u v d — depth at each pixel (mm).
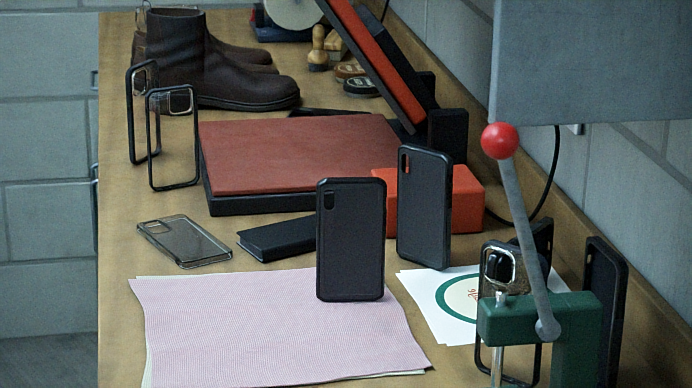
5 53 3078
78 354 3294
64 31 3085
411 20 2627
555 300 1279
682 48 1200
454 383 1414
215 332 1516
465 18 2225
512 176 1168
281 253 1719
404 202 1695
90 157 3218
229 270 1686
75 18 3078
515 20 1159
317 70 2589
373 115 2190
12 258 3280
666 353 1409
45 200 3237
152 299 1593
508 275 1588
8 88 3111
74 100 3155
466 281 1662
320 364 1446
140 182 1988
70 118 3169
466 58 2232
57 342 3354
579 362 1289
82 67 3126
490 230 1826
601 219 1637
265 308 1574
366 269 1578
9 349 3315
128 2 3087
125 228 1815
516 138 1148
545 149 1841
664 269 1452
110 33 2867
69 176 3225
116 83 2496
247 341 1495
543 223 1624
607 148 1604
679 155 1396
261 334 1513
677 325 1382
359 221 1553
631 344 1506
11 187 3207
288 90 2343
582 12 1168
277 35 2804
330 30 2919
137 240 1776
